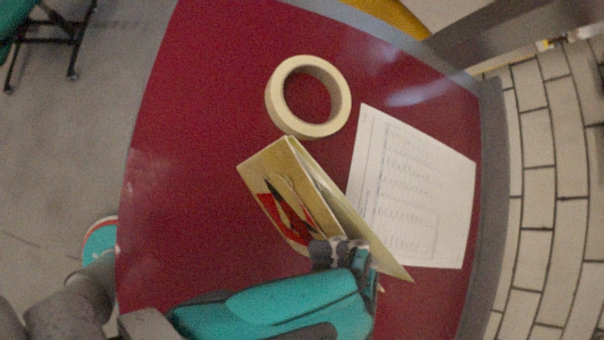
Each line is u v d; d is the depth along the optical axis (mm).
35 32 750
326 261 132
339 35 366
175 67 283
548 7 184
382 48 395
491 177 469
